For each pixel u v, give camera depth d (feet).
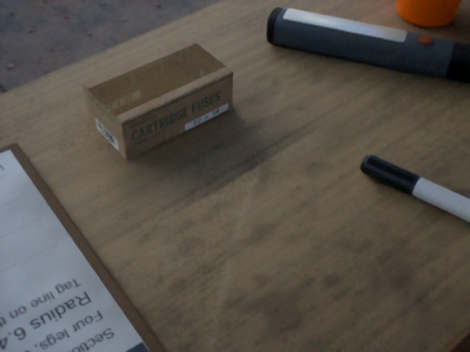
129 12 4.042
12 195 1.732
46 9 4.061
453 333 1.458
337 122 1.984
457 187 1.788
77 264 1.569
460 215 1.679
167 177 1.808
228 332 1.456
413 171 1.832
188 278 1.561
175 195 1.759
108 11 4.048
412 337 1.450
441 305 1.511
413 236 1.661
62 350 1.402
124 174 1.815
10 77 3.546
